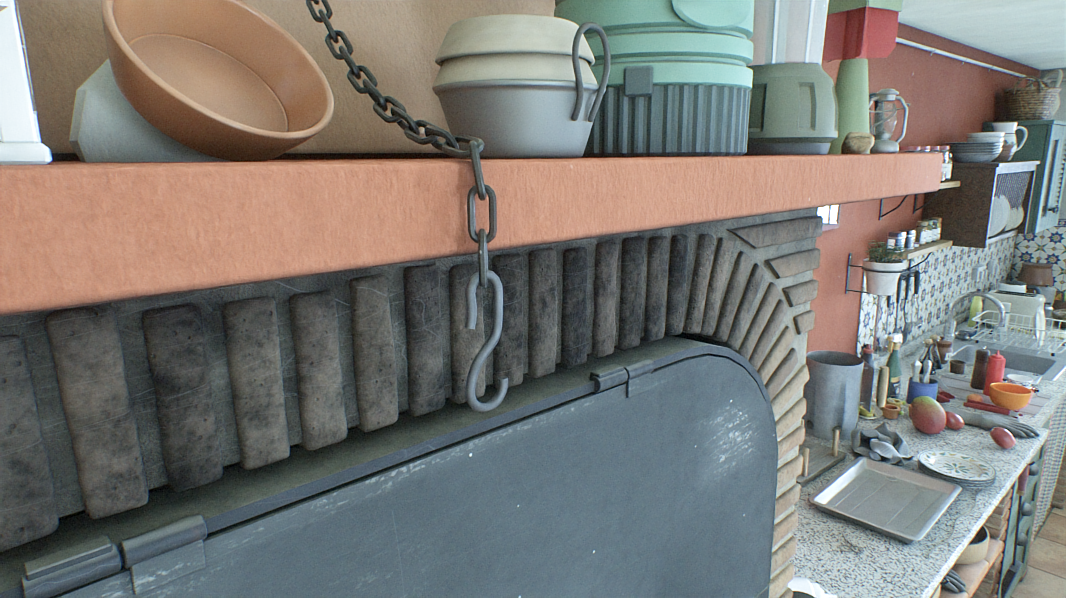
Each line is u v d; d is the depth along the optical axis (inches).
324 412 16.86
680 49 21.25
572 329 22.93
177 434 14.52
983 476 76.43
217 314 14.97
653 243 25.48
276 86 16.81
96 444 13.49
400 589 18.53
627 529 25.81
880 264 97.91
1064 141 144.92
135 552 13.47
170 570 14.06
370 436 18.80
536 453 21.56
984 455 85.34
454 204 14.12
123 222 9.99
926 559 63.71
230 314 14.95
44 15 19.21
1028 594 113.97
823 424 90.15
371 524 17.53
